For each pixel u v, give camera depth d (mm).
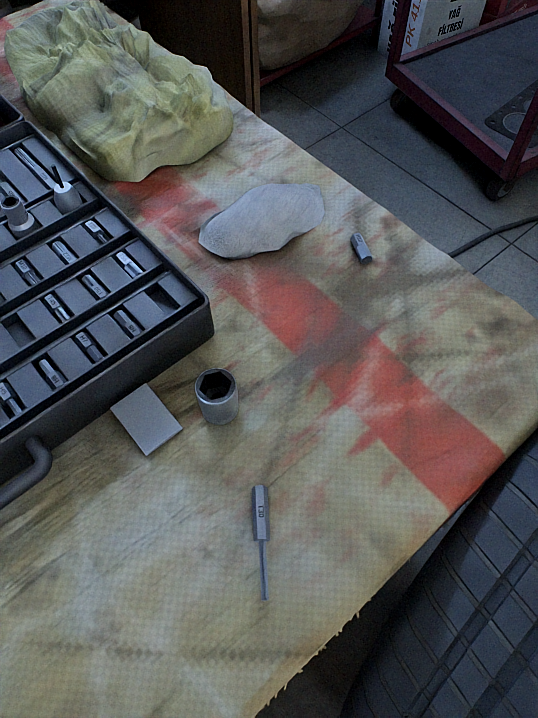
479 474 410
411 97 1515
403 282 501
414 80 1486
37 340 427
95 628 357
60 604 368
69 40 639
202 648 355
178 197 562
